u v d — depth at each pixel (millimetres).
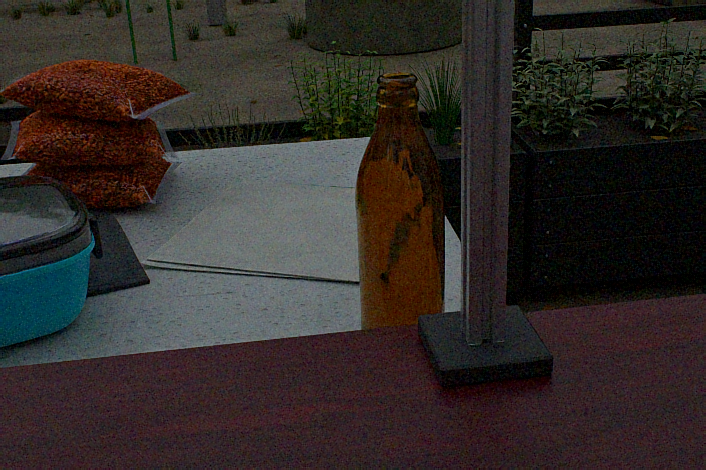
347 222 850
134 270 769
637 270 2239
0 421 438
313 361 478
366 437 413
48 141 863
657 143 2107
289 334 660
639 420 416
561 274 2218
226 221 866
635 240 2205
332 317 681
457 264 761
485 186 434
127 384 465
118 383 466
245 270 763
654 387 441
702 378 446
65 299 651
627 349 475
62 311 655
